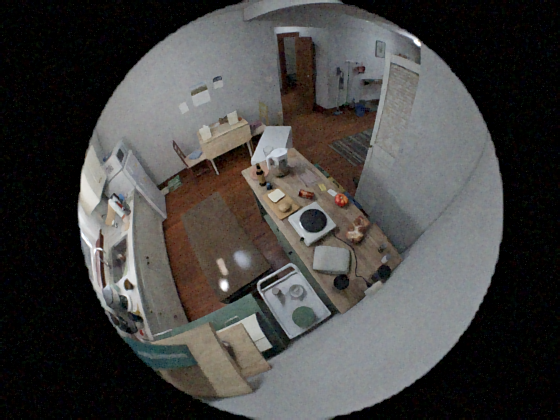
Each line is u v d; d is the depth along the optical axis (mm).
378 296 664
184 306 1745
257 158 1958
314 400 131
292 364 424
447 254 322
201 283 1932
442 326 114
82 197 716
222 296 1445
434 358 66
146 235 1686
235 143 2641
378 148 1604
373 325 352
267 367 473
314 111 4076
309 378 240
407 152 1129
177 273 2000
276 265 2046
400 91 1007
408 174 1225
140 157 2172
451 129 677
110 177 1395
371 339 271
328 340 512
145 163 2314
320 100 3797
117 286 960
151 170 2484
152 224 1989
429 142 900
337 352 325
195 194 2761
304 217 1247
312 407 108
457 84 389
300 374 291
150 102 1681
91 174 856
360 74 3363
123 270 1252
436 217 1112
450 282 195
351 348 296
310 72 3168
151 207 2151
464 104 453
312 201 1399
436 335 109
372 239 1185
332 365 256
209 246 1740
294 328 1089
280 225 1300
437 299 193
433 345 94
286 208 1317
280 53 3716
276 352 848
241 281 1527
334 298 988
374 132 1537
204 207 2030
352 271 1074
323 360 321
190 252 2176
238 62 2060
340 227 1259
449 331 89
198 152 2602
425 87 671
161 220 2428
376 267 1069
